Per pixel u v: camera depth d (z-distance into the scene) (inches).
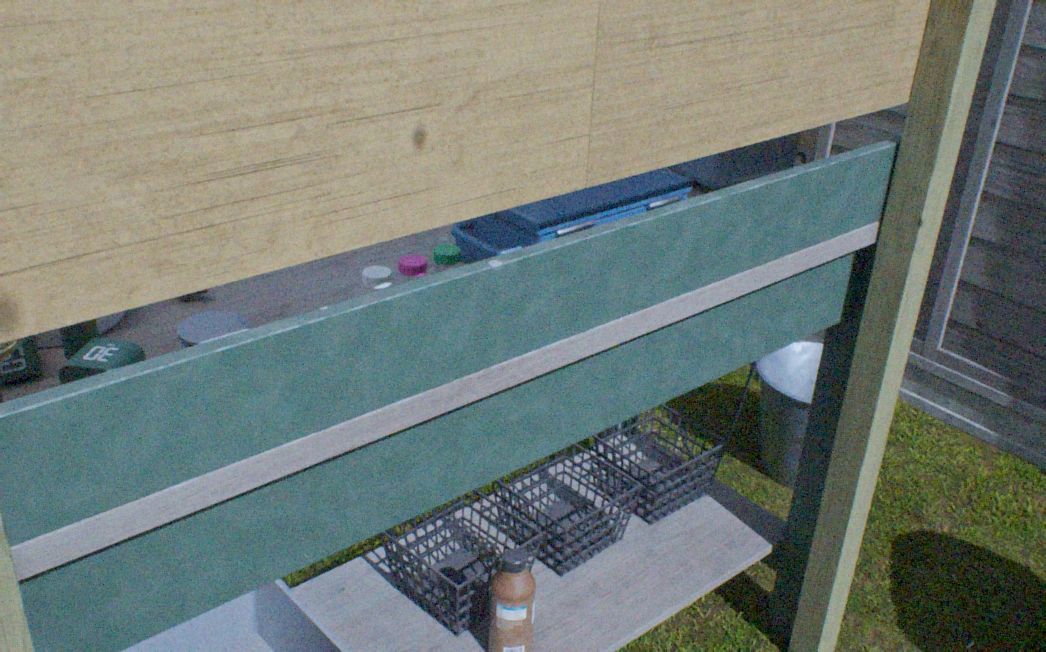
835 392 68.18
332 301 48.51
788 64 48.64
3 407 30.99
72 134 28.63
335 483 42.17
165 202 31.17
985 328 100.54
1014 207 95.22
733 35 45.24
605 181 43.54
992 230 97.33
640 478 81.40
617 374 51.79
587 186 42.94
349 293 49.32
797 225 54.90
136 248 31.14
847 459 67.03
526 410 48.26
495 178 39.44
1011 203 95.35
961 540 89.26
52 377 41.54
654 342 52.78
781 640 77.92
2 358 33.67
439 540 74.05
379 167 35.76
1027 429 99.57
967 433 104.49
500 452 48.22
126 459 33.93
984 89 94.42
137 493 34.71
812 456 71.20
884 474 97.58
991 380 100.89
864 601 82.00
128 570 37.22
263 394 36.50
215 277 33.27
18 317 29.63
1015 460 100.16
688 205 48.33
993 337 100.33
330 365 37.96
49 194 28.85
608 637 66.28
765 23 46.35
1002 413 101.13
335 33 32.67
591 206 49.04
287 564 42.18
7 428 30.87
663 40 42.50
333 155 34.36
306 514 41.79
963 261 100.48
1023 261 95.94
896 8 52.71
